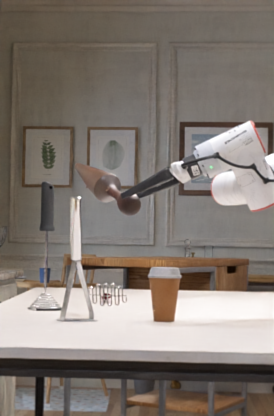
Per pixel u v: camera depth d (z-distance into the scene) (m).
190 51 6.478
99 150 6.481
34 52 6.572
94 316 2.119
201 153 1.947
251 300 2.846
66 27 6.563
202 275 4.310
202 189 6.407
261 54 6.437
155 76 6.461
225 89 6.445
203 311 2.342
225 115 6.435
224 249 6.385
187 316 2.171
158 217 6.435
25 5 6.576
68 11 6.554
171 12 6.506
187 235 6.412
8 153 6.548
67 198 6.496
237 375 1.476
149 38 6.509
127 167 6.458
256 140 1.923
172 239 6.401
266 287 6.348
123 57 6.517
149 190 2.034
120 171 6.461
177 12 6.502
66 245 6.478
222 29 6.469
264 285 5.886
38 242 6.467
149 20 6.516
